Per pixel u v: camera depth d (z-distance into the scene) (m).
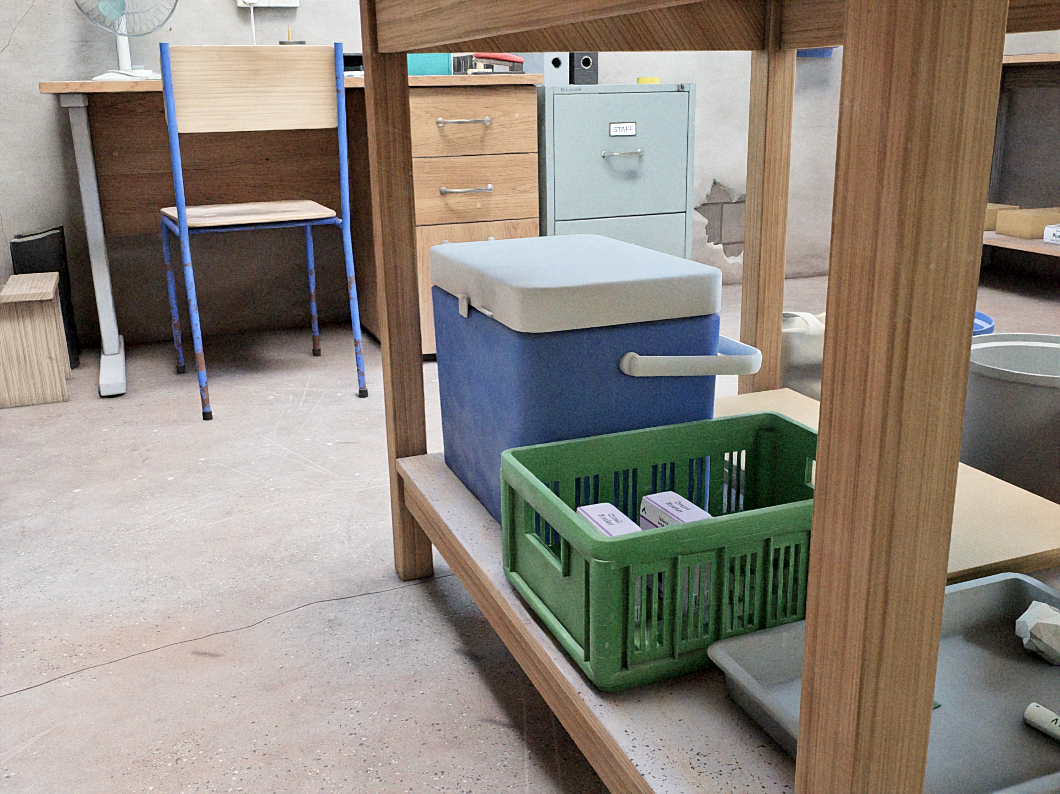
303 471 2.004
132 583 1.556
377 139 1.354
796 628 0.906
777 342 1.674
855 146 0.470
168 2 2.686
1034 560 1.072
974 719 0.841
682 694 0.890
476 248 1.347
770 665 0.899
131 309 3.048
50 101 2.831
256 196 2.935
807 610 0.552
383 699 1.245
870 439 0.485
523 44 1.405
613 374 1.125
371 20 1.311
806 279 3.863
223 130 2.237
